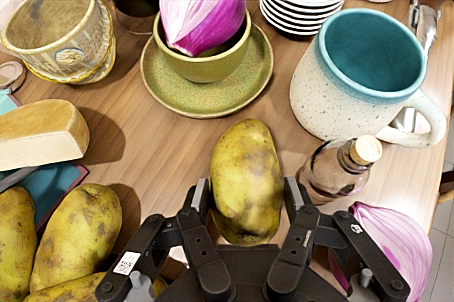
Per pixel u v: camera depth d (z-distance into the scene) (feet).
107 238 0.588
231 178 0.586
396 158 0.760
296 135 0.793
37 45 0.785
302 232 0.404
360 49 0.708
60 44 0.629
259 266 0.372
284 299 0.305
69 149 0.615
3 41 0.622
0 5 0.666
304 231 0.406
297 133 0.795
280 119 0.813
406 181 0.735
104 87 0.869
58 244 0.539
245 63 0.871
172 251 0.683
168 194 0.737
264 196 0.584
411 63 0.567
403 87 0.599
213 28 0.611
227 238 0.592
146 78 0.831
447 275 2.667
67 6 0.793
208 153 0.778
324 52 0.531
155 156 0.778
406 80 0.588
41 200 0.724
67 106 0.689
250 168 0.595
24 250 0.545
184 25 0.645
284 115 0.818
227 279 0.323
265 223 0.566
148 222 0.475
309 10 0.758
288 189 0.560
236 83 0.843
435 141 0.547
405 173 0.743
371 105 0.523
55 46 0.625
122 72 0.888
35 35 0.774
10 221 0.535
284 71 0.876
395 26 0.570
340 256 0.448
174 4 0.634
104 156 0.781
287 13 0.790
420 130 0.791
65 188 0.736
